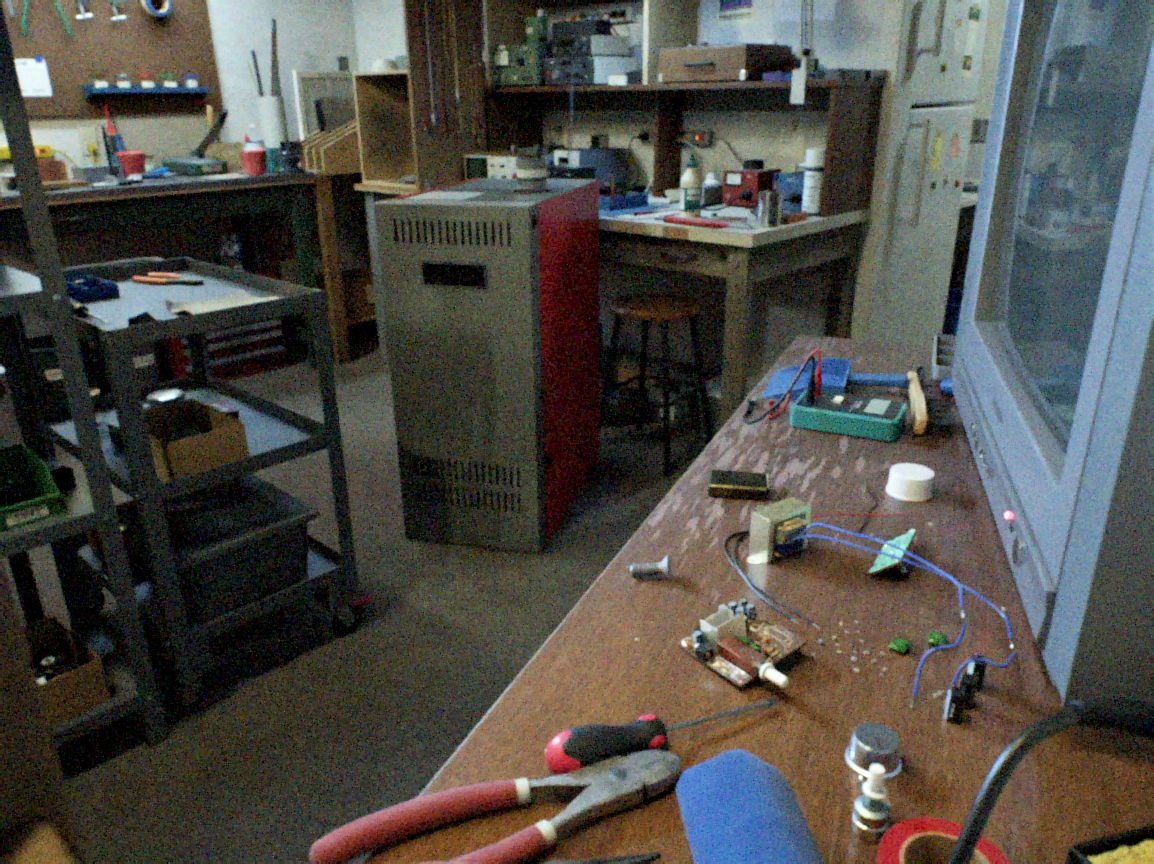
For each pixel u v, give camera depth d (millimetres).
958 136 3095
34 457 1516
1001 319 832
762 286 3144
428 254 2109
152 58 3677
